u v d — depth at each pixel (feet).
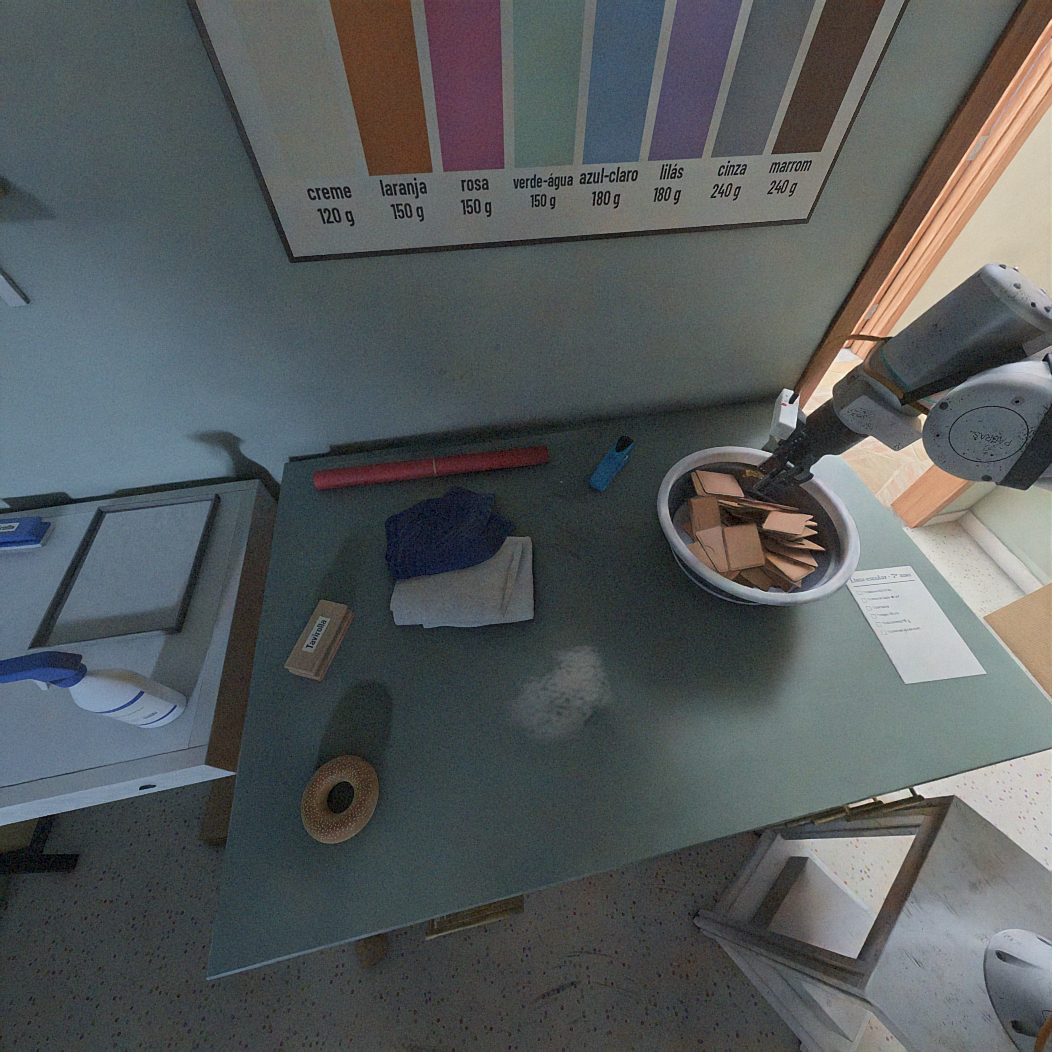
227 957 1.774
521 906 2.069
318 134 1.975
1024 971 1.998
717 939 3.772
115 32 1.669
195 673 2.552
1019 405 1.286
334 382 2.984
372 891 1.900
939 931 2.184
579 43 1.918
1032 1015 1.920
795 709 2.360
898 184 2.716
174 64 1.759
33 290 2.244
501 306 2.808
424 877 1.929
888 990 2.062
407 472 3.161
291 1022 3.765
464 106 2.001
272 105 1.875
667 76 2.063
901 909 2.234
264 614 2.627
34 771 2.255
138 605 2.777
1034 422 1.274
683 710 2.348
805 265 3.018
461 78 1.928
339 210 2.209
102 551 3.001
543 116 2.085
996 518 6.500
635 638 2.576
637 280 2.857
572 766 2.187
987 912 2.229
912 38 2.171
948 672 2.481
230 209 2.151
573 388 3.439
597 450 3.463
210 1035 3.715
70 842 4.457
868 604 2.718
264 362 2.779
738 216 2.630
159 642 2.655
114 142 1.894
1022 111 6.416
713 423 3.666
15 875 4.301
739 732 2.289
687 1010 3.842
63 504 3.314
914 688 2.433
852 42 2.104
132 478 3.258
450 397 3.271
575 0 1.817
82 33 1.655
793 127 2.329
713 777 2.169
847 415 1.888
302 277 2.447
